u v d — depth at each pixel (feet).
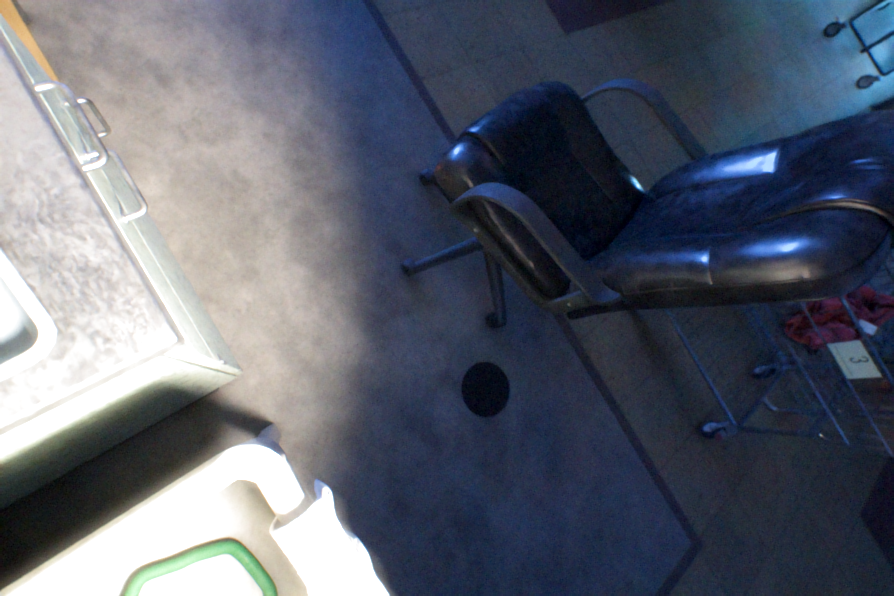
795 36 9.430
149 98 4.161
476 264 5.078
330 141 4.757
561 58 6.467
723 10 8.553
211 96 4.387
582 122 3.756
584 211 3.723
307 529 1.279
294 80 4.769
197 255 3.993
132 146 4.006
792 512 6.028
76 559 1.114
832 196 1.991
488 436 4.630
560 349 5.234
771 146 2.887
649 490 5.231
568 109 3.720
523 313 5.160
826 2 10.446
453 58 5.689
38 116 1.259
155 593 1.969
